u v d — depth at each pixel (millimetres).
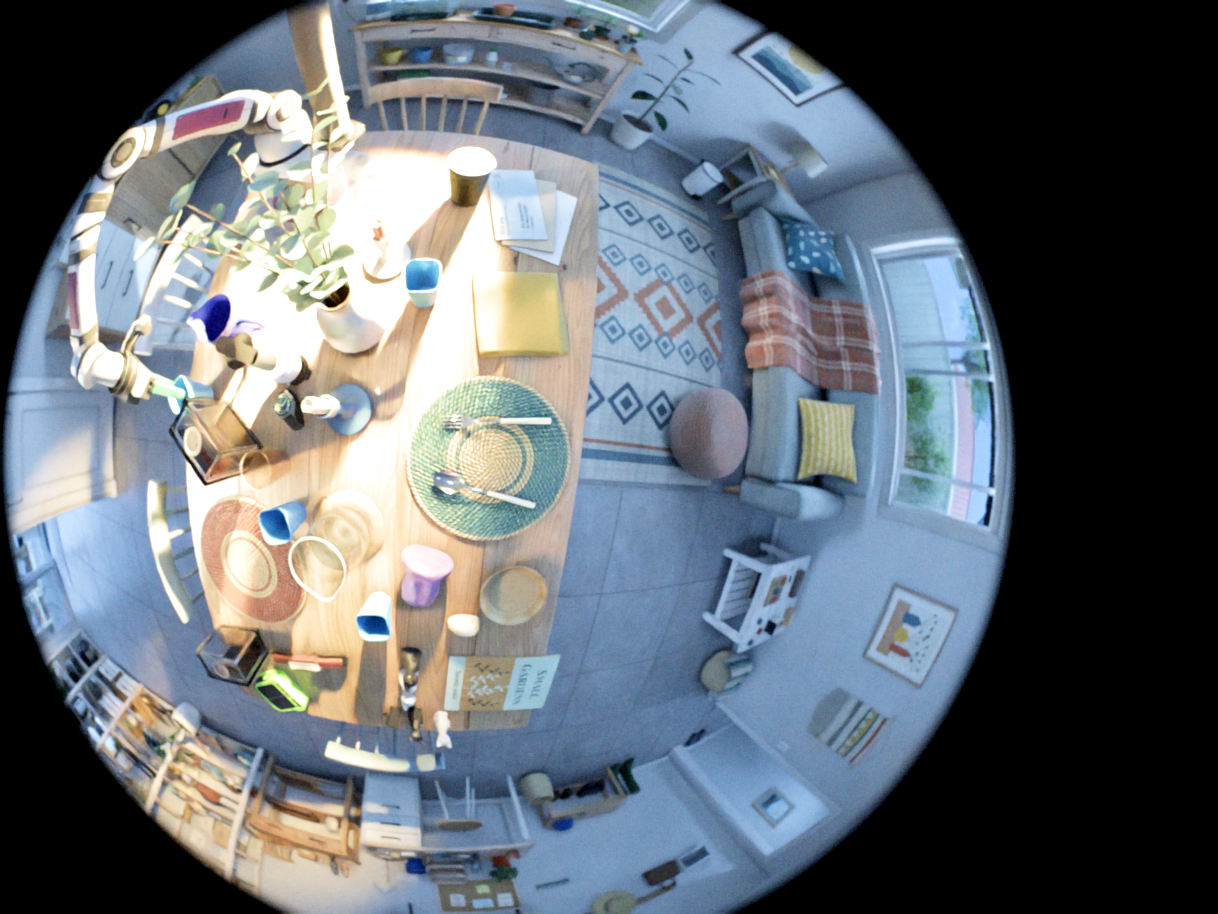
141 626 960
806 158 607
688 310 1480
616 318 1400
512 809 1628
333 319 376
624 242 1359
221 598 511
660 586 1664
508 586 644
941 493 1208
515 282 565
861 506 1128
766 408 1354
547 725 1670
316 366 517
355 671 603
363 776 1467
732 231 1508
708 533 1696
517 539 638
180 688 1063
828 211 948
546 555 656
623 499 1527
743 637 1376
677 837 996
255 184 99
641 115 1081
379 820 1016
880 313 837
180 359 967
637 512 1555
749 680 1682
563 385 618
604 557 1548
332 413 422
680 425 1356
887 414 930
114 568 876
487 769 1654
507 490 615
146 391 254
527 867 935
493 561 634
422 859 868
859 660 793
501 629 659
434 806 1563
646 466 1527
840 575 1198
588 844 1159
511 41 493
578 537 1501
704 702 2073
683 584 1707
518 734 1636
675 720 2013
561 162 546
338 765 1414
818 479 1298
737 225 1515
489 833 1323
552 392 615
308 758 1358
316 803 1176
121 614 883
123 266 423
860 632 882
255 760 1101
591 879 727
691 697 1989
